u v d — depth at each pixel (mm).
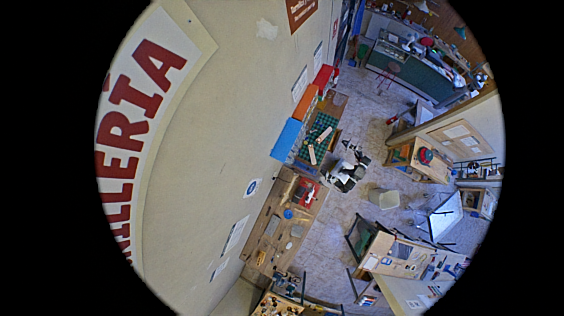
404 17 1928
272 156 1000
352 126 2476
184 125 278
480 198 1111
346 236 2023
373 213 2092
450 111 865
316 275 1943
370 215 2092
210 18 194
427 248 1095
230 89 382
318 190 1460
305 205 1378
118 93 93
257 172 915
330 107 1653
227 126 447
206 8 168
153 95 165
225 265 967
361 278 1566
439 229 1254
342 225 2120
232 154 547
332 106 1653
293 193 1485
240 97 445
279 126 946
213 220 569
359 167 1143
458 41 1438
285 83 727
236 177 657
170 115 221
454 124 859
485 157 750
